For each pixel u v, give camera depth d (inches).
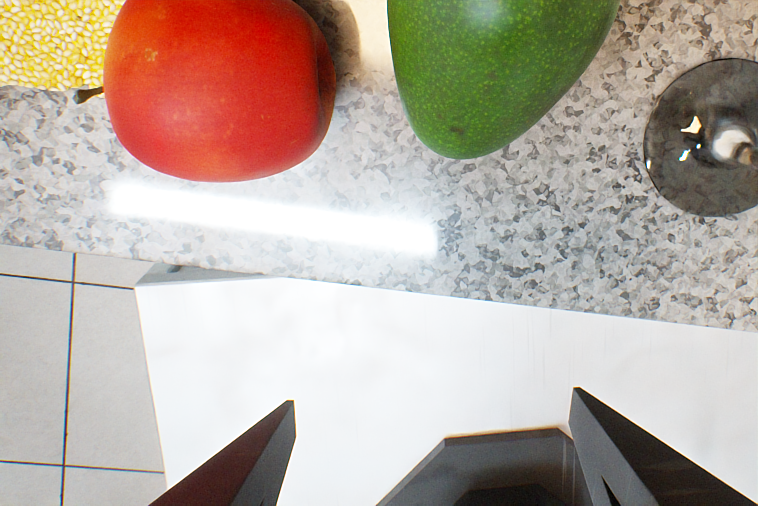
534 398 17.66
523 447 17.57
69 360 46.30
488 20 6.06
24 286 44.66
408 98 7.05
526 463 17.71
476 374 17.28
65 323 45.61
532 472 17.80
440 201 9.21
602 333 17.42
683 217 9.71
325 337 16.52
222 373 16.43
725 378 18.22
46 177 8.50
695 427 18.50
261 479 4.11
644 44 9.00
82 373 46.64
